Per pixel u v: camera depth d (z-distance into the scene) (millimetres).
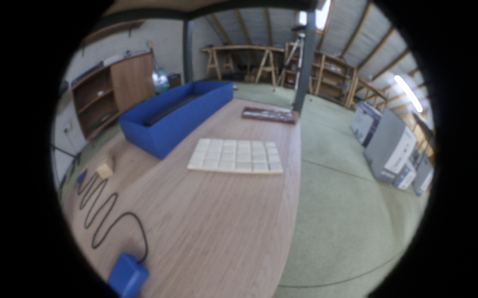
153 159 195
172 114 195
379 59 807
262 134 277
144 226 100
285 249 101
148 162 187
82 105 358
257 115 337
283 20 1423
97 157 165
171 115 193
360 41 852
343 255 211
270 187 171
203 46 2095
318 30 1288
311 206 409
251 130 288
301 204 420
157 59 1288
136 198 127
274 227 124
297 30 1006
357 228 281
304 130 878
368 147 633
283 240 110
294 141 264
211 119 323
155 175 168
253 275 78
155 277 51
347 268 154
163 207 129
